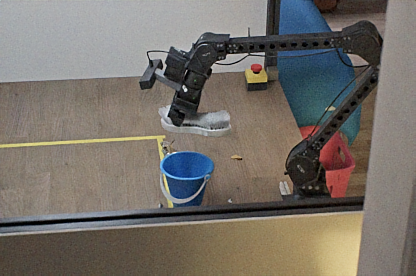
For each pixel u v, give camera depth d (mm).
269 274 1450
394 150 908
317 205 1432
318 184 2550
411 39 844
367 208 1002
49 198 2708
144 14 3259
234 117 3125
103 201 2697
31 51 3280
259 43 2384
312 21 4417
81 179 2795
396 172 907
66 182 2780
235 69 3410
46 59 3302
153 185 2771
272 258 1435
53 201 2695
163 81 2488
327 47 2367
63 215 1398
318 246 1433
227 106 3190
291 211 1412
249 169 2850
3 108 3163
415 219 878
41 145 2960
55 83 3323
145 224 1380
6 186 2759
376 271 990
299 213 1408
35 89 3283
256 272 1445
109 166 2858
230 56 3381
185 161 2675
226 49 2404
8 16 3205
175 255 1410
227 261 1427
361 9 6007
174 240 1395
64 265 1395
